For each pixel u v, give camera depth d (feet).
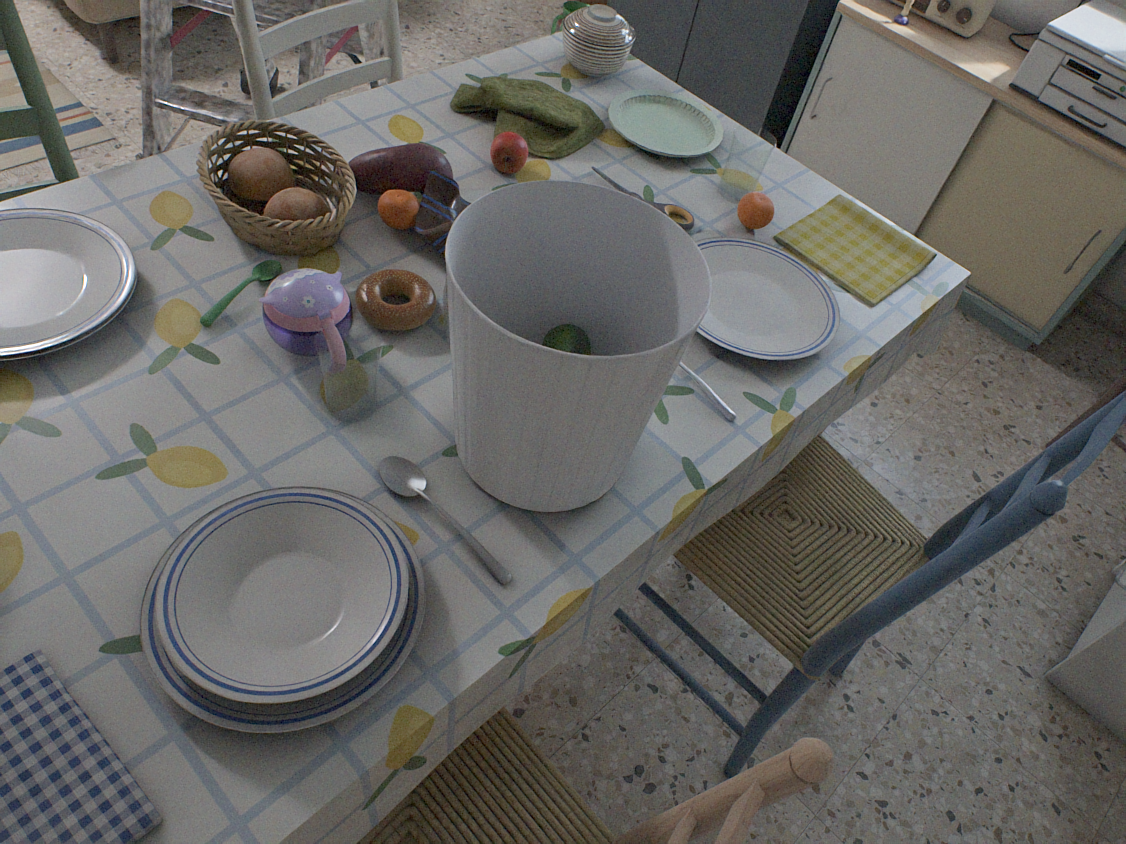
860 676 5.686
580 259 3.085
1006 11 7.997
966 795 5.283
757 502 4.584
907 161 8.002
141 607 2.555
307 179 4.104
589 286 3.158
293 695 2.394
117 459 2.952
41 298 3.295
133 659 2.530
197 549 2.639
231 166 3.842
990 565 6.469
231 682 2.393
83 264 3.438
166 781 2.337
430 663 2.674
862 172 8.380
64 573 2.662
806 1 8.025
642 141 4.766
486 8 10.854
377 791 2.597
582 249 3.055
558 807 3.443
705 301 2.625
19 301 3.267
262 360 3.341
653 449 3.385
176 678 2.447
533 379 2.465
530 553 2.988
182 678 2.453
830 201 4.703
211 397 3.187
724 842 2.121
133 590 2.664
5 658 2.472
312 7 6.341
